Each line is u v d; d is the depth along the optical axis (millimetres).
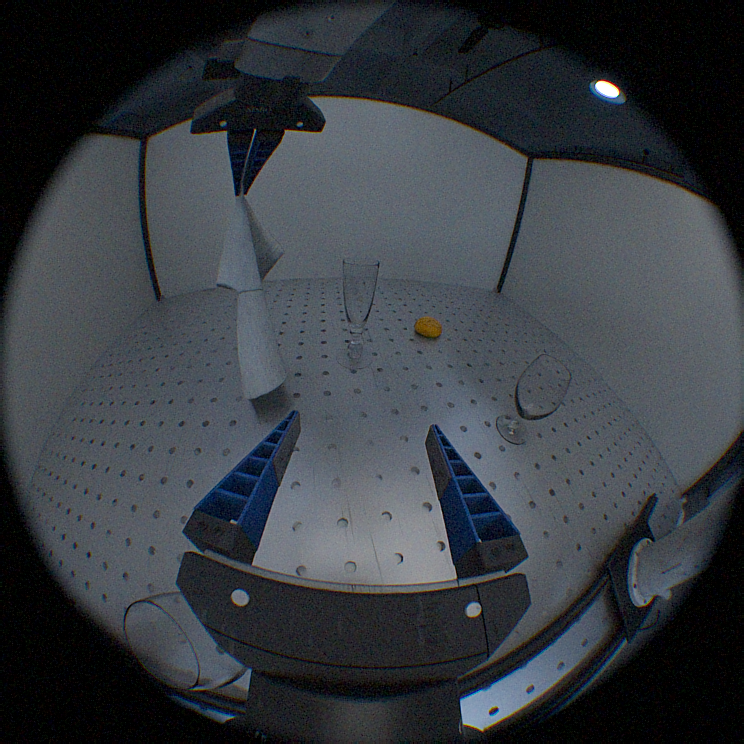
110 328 384
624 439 323
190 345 429
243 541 62
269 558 169
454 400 384
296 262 771
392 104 398
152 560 111
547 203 585
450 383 418
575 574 139
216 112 54
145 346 408
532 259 770
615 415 389
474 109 2531
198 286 703
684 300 174
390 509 234
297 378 386
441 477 116
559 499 235
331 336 501
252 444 275
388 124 461
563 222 550
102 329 344
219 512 74
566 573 145
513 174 615
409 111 423
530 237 743
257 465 99
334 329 527
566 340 677
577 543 177
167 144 255
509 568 62
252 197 556
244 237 204
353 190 631
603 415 385
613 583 90
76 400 213
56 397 151
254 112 73
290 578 54
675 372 239
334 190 618
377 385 394
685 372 201
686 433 183
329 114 402
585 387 470
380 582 167
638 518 150
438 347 513
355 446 297
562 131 1374
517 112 1916
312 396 358
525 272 830
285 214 636
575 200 452
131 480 173
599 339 527
